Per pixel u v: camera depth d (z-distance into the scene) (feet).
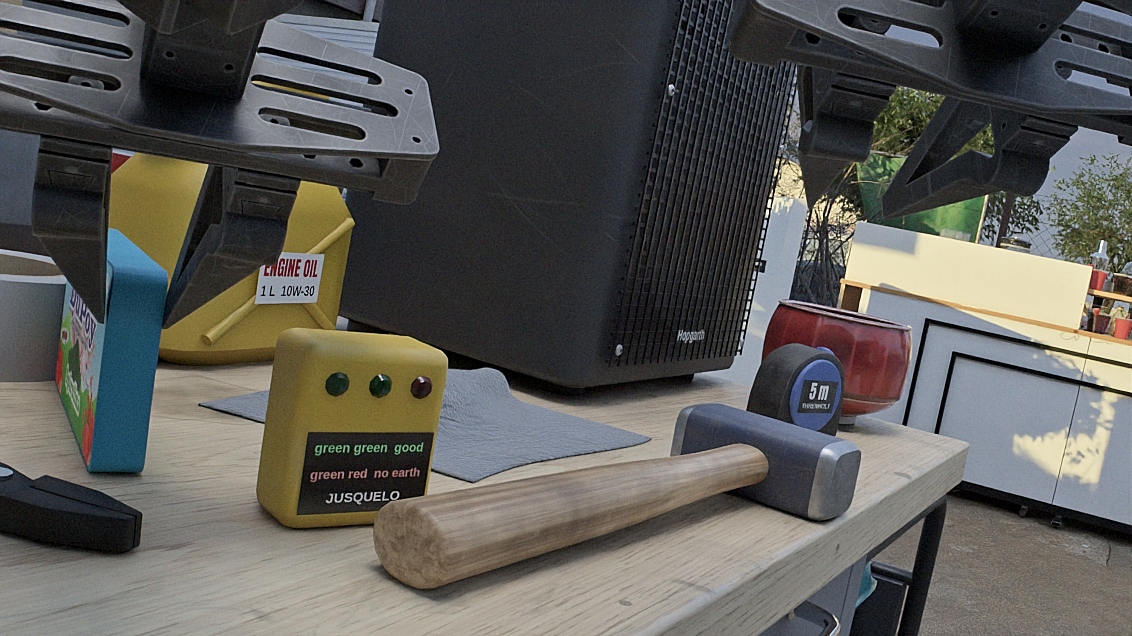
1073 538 14.265
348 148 0.933
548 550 1.131
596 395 2.313
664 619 1.063
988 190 1.127
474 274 2.197
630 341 2.215
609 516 1.213
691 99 2.230
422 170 1.016
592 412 2.102
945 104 1.152
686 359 2.537
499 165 2.172
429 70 2.268
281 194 0.963
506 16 2.173
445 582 0.980
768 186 2.834
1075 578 12.086
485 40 2.197
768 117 2.711
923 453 2.457
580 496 1.172
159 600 0.822
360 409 1.089
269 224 0.978
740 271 2.842
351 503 1.101
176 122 0.824
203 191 1.046
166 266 1.617
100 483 1.053
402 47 2.308
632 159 2.089
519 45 2.155
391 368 1.108
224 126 0.855
